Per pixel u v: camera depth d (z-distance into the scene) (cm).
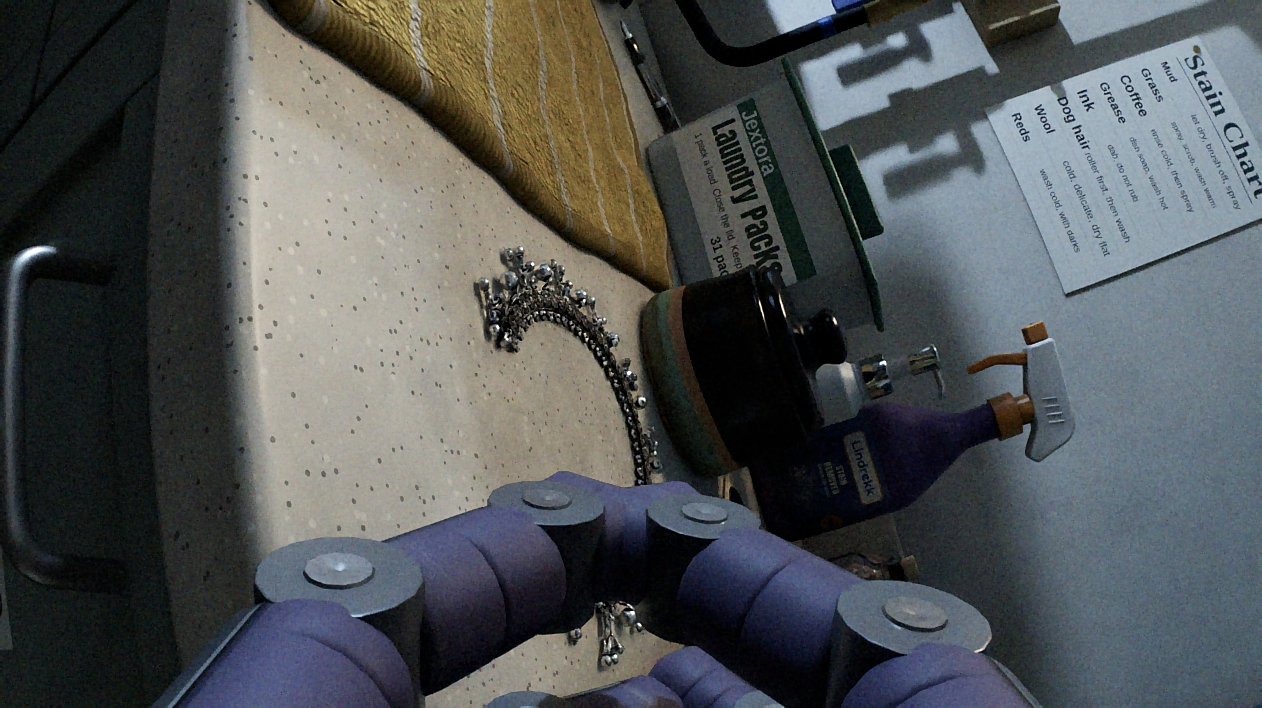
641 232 41.1
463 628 8.4
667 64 81.8
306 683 5.7
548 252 29.0
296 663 5.8
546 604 9.9
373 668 6.5
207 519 11.9
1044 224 63.2
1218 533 52.1
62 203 23.1
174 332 13.2
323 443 13.7
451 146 23.6
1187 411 55.4
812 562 9.8
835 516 50.4
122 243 19.1
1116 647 54.0
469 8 26.9
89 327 20.4
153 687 15.4
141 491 16.6
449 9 25.3
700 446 36.0
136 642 17.0
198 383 12.6
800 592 9.1
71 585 14.8
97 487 18.8
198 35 15.3
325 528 12.9
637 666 23.7
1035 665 56.5
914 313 66.8
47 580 14.1
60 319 21.5
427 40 22.7
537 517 10.6
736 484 47.1
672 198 52.9
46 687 19.0
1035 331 47.8
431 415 17.7
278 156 14.9
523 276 25.3
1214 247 56.5
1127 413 57.6
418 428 17.0
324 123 17.0
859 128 72.0
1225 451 53.2
